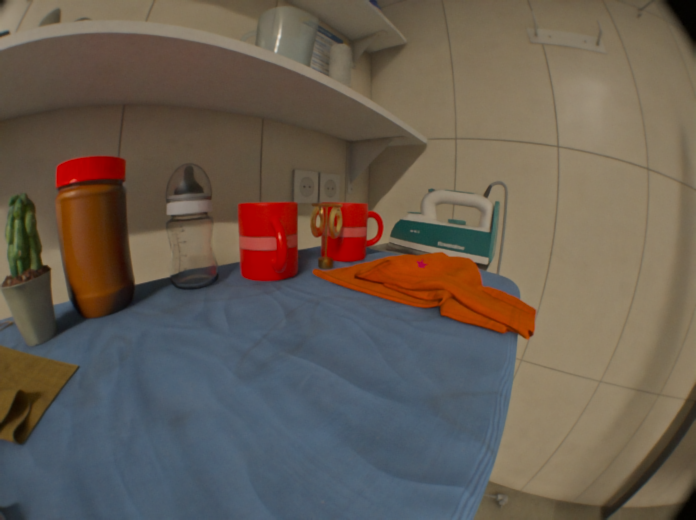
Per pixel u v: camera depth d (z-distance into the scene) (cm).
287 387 12.7
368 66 69.9
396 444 8.9
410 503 6.0
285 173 56.0
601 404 35.7
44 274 10.4
